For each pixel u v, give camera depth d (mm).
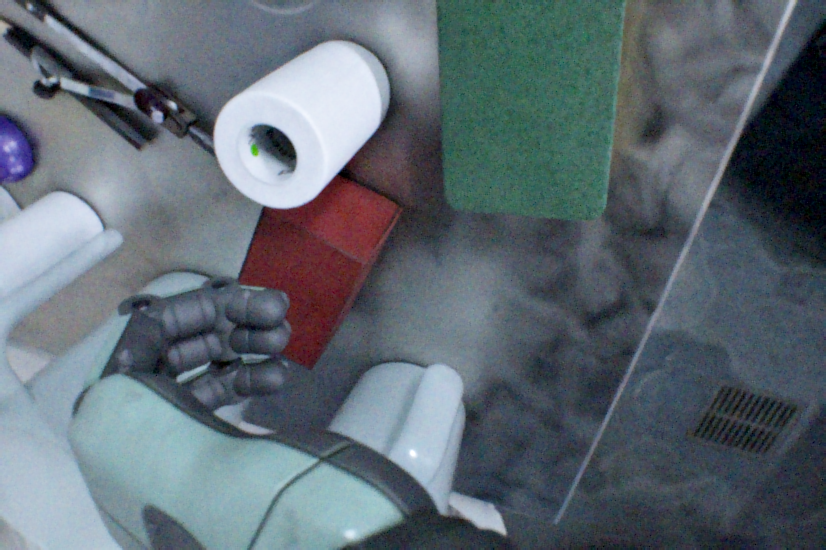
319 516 129
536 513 410
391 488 136
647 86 257
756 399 1389
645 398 1468
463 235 317
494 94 243
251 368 248
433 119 289
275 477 136
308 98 227
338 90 244
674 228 285
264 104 222
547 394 355
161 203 358
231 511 138
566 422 362
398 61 280
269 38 290
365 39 278
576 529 1766
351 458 140
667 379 1424
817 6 975
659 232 288
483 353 352
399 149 302
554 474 387
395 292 346
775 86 1055
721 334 1329
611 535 1742
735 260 1236
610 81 229
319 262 282
